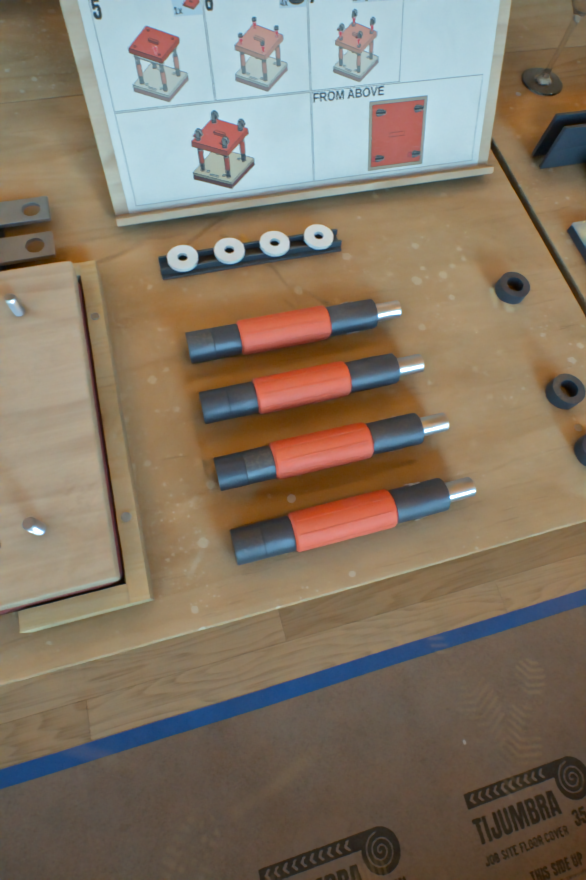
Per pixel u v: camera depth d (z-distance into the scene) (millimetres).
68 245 542
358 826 1078
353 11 493
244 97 511
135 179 528
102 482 402
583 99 701
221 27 474
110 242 548
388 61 526
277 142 543
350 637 1219
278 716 1145
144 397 482
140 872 1023
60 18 684
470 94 565
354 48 511
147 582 400
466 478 453
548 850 1086
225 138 528
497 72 560
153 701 1138
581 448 484
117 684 1146
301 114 533
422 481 452
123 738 1107
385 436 453
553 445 495
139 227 558
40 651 395
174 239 556
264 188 567
